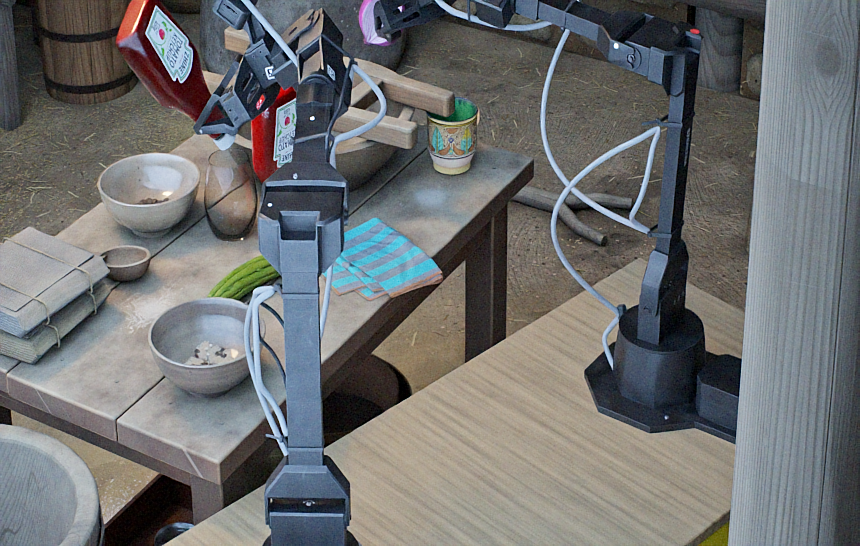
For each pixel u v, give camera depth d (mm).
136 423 2448
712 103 4734
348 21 4681
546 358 2720
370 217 2901
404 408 2618
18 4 5300
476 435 2564
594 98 4760
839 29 1191
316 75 2258
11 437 2502
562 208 4217
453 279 4028
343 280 2741
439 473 2493
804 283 1268
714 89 4793
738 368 2587
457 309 3928
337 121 2869
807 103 1221
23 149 4551
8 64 4570
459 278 4032
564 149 4528
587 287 2618
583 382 2668
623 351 2605
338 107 2220
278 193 2122
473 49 5012
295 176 2139
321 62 2275
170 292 2721
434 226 2876
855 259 1244
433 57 4971
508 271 4055
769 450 1329
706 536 2397
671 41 2440
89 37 4669
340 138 2193
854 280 1250
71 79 4724
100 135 4609
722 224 4219
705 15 4731
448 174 3016
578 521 2405
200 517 2493
